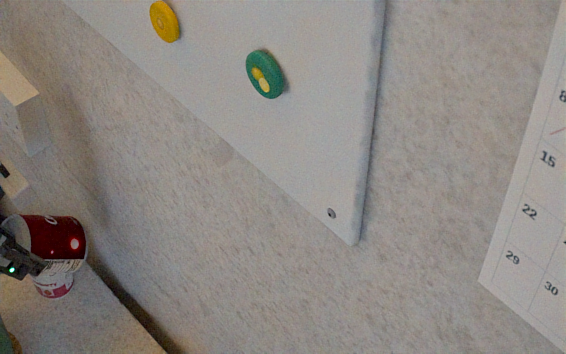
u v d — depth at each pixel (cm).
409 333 55.9
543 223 39.7
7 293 105.4
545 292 42.0
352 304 60.3
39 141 100.8
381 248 53.5
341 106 47.4
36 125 99.0
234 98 56.8
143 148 77.8
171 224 81.9
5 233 83.5
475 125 40.8
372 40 42.5
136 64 67.2
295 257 63.9
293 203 59.8
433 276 50.3
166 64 62.6
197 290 85.6
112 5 65.3
